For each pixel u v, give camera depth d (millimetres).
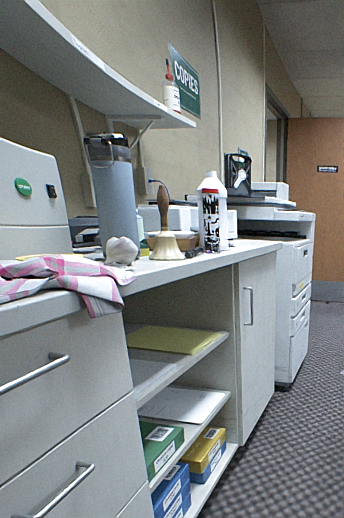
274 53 3219
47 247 717
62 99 1177
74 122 1213
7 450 439
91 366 575
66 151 1190
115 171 711
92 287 503
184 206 1426
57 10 1206
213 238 992
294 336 2053
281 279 1906
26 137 1070
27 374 422
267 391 1799
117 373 642
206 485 1244
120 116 1327
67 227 760
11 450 445
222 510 1298
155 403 1252
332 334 3356
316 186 4157
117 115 1328
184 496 1099
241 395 1388
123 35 1435
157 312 1305
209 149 2211
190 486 1237
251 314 1285
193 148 2016
